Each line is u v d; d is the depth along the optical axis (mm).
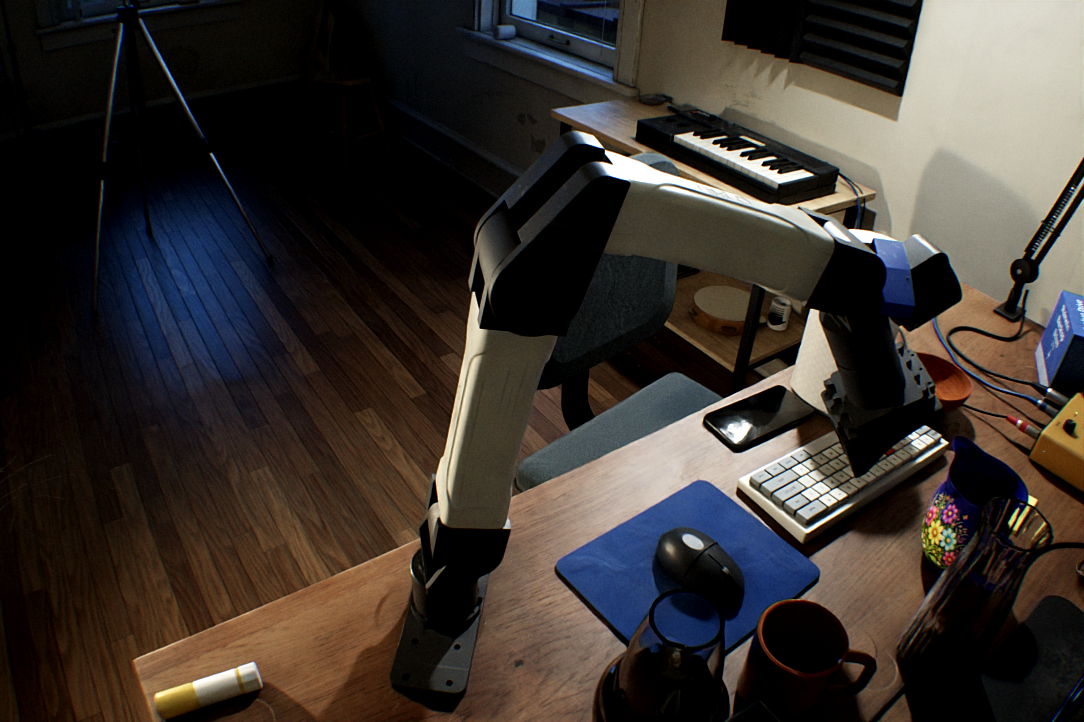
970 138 1631
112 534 1665
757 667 619
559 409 2207
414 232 3095
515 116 3138
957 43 1576
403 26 3711
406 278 2775
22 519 1660
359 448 2006
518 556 797
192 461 1903
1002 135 1563
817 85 1932
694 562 757
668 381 1549
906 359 691
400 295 2673
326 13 3921
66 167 3593
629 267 1338
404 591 746
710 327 2079
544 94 2928
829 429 1009
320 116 4344
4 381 2097
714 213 519
